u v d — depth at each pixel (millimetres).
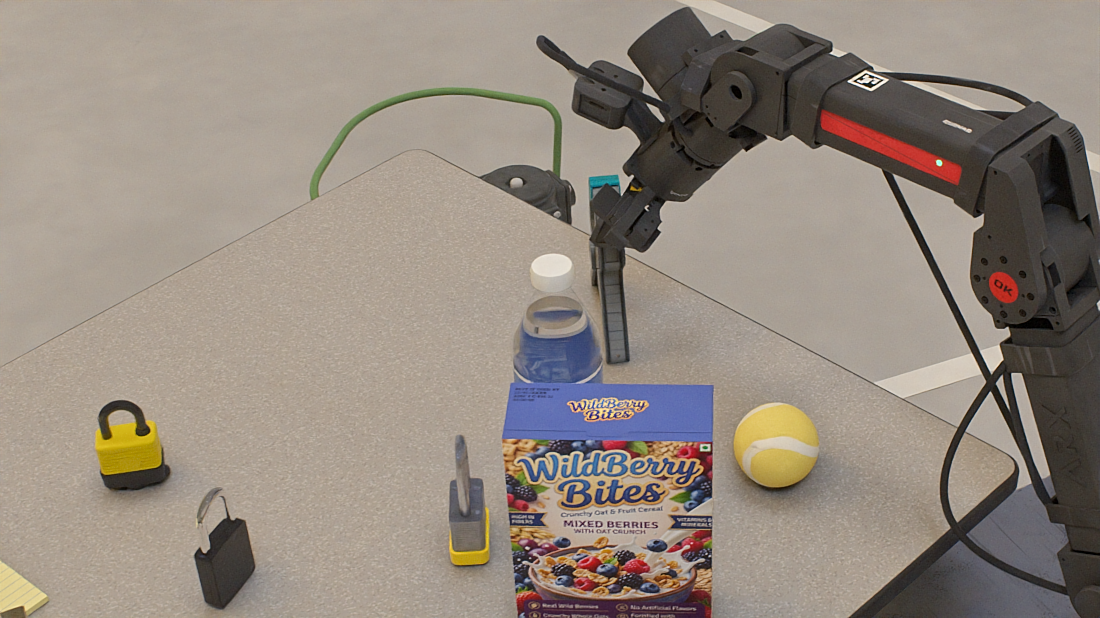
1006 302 1232
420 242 1758
